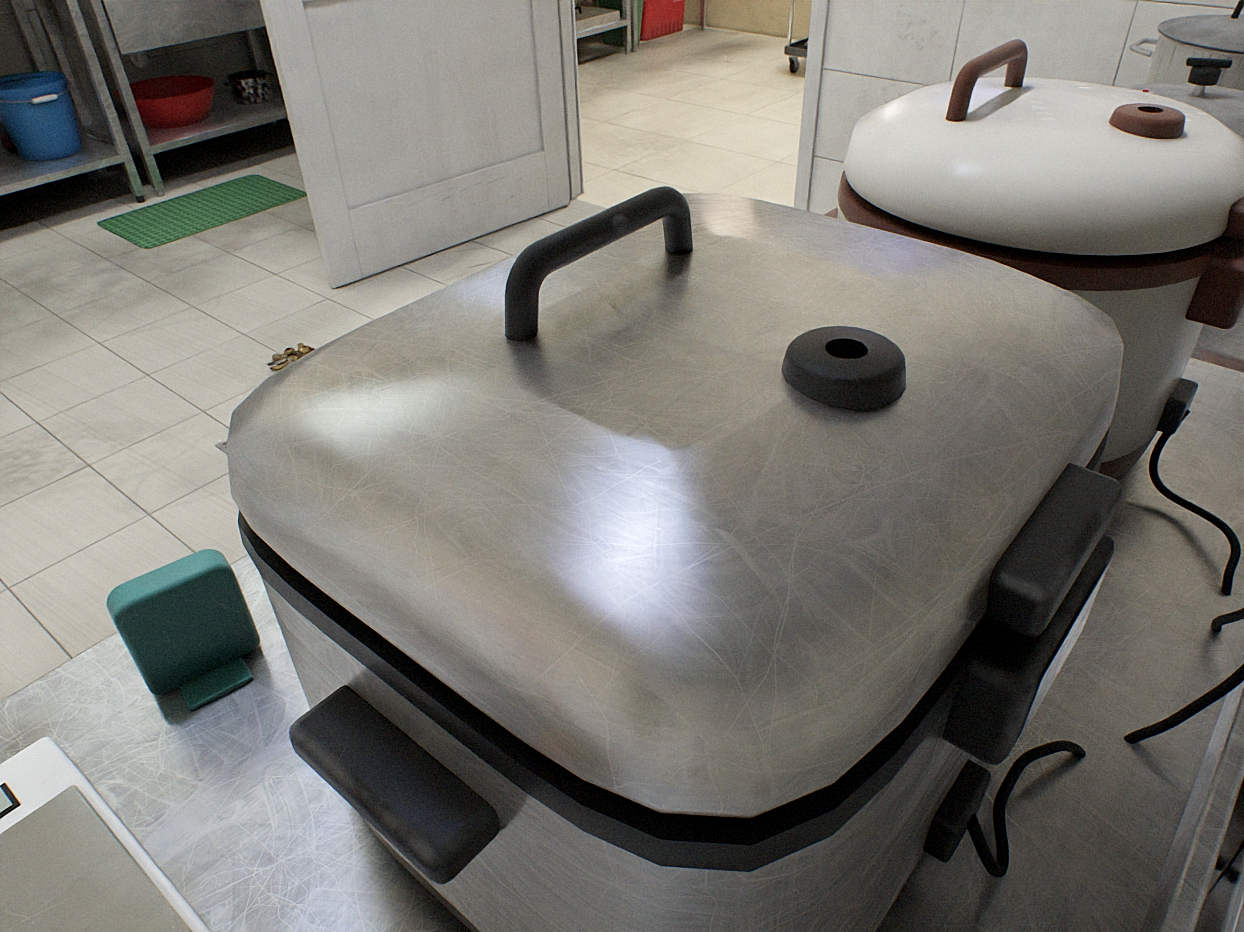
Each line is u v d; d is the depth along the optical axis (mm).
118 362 2612
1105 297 578
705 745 234
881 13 2425
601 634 252
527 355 358
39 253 3263
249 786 513
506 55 3064
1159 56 1430
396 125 2887
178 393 2468
